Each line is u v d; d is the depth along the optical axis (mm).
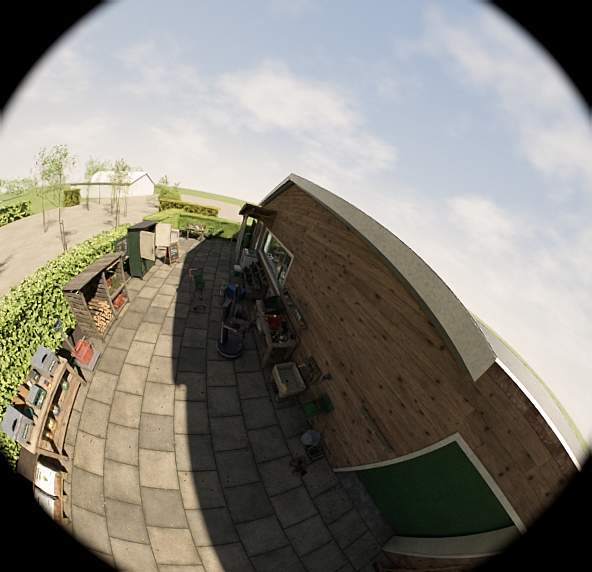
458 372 664
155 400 1363
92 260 1623
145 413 1079
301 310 2966
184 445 1027
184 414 1458
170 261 4638
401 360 1166
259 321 3693
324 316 2342
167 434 1028
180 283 4229
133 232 2706
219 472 892
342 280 2105
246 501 598
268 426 1865
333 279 2265
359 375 1565
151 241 3052
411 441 722
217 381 2282
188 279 4592
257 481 940
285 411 2225
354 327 1787
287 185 4879
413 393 948
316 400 1876
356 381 1569
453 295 730
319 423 1895
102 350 1280
